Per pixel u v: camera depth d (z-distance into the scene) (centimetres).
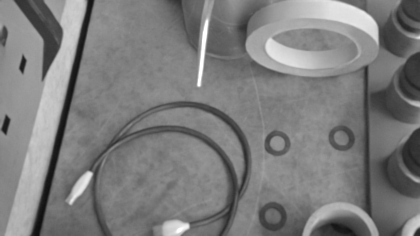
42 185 58.9
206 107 60.4
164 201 56.9
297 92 61.6
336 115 60.6
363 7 66.0
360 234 54.3
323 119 60.4
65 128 60.2
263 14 55.3
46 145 58.9
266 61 60.4
